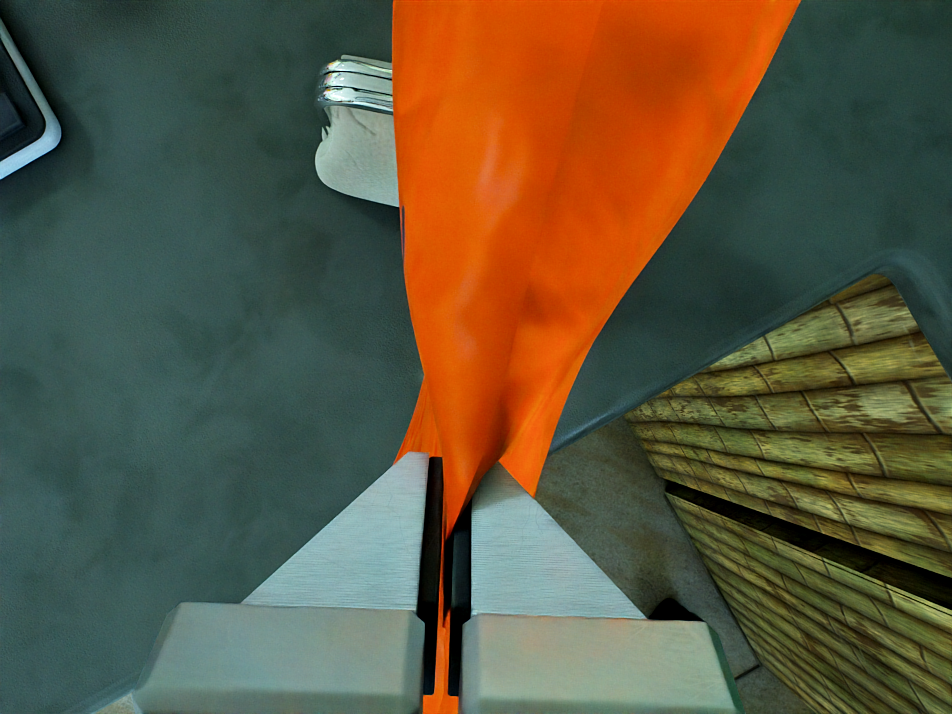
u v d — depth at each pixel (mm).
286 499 302
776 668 1026
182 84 310
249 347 305
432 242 99
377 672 67
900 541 475
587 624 73
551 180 94
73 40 312
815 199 304
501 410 93
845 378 432
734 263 304
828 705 859
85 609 301
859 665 673
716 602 1123
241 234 307
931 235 303
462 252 95
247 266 306
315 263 306
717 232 304
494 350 93
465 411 93
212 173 309
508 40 96
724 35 100
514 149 95
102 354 306
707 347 302
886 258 304
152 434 304
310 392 304
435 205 99
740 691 1116
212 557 301
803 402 503
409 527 89
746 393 595
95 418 304
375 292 305
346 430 303
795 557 684
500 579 82
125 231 308
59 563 302
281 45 311
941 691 528
